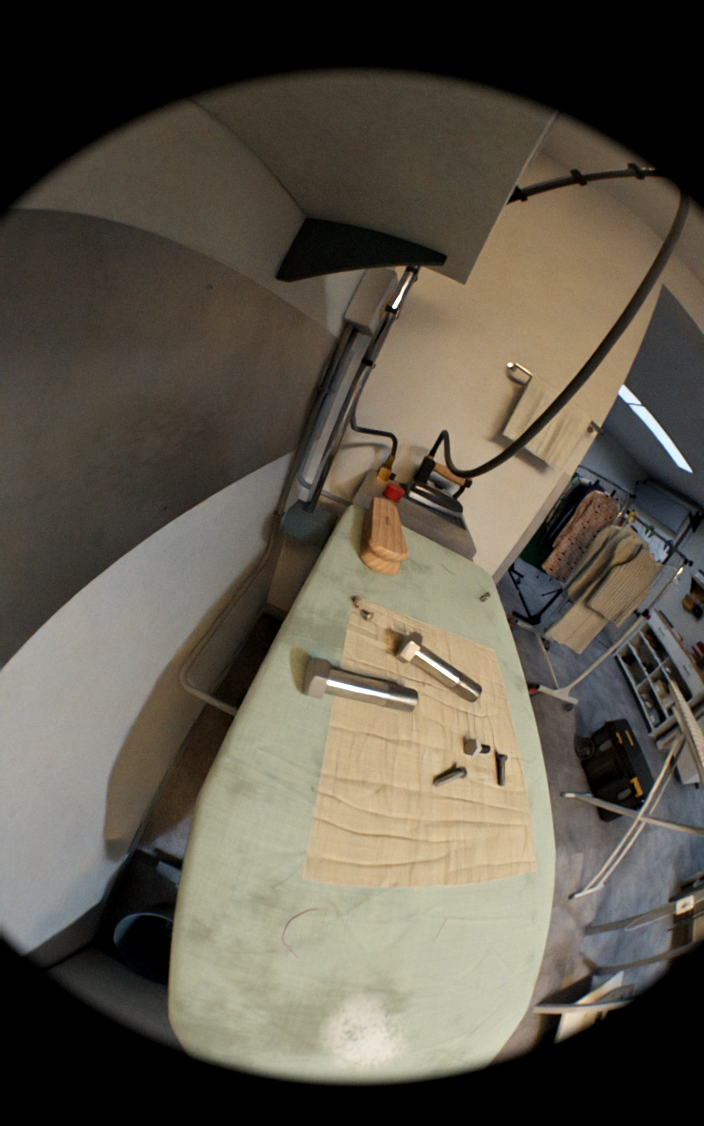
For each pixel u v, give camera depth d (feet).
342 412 1.829
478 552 3.761
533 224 1.358
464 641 1.524
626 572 4.745
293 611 1.241
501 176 0.192
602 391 2.310
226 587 2.488
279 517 2.977
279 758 0.748
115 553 0.892
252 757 0.718
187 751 2.812
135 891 1.279
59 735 0.719
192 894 0.363
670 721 6.105
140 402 0.685
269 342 1.189
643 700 7.785
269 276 0.836
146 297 0.443
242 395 1.267
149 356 0.605
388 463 3.064
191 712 2.736
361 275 1.598
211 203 0.333
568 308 1.901
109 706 1.117
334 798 0.708
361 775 0.793
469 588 2.030
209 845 0.484
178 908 0.321
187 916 0.309
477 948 0.366
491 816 0.784
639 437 8.349
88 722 0.938
